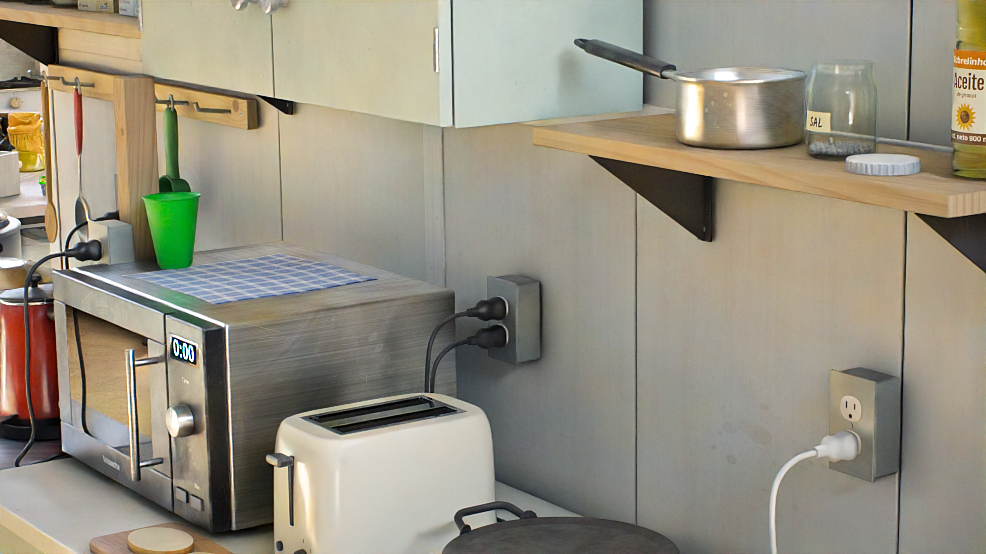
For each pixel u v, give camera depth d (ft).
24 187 18.533
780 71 7.610
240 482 8.891
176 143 11.825
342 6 8.448
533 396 9.488
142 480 9.382
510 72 8.090
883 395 7.452
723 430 8.392
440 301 9.335
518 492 9.548
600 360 9.027
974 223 6.676
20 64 30.333
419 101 8.053
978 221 6.685
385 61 8.225
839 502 7.874
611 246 8.861
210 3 9.414
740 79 7.677
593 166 8.897
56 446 10.406
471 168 9.681
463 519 8.496
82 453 9.931
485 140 9.556
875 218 7.529
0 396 10.611
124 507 9.401
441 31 7.888
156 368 9.107
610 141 7.618
